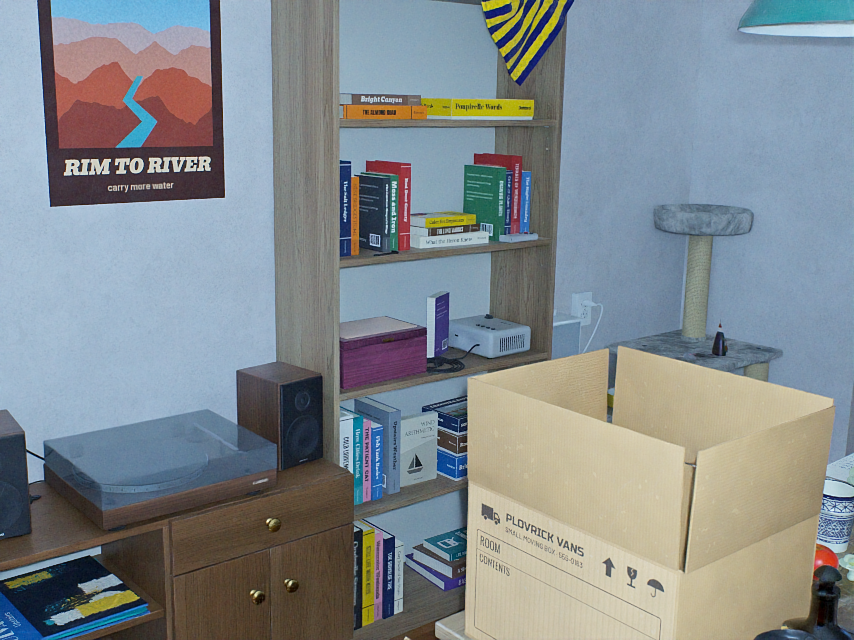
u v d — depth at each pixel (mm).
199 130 2530
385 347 2695
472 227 2871
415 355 2768
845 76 3331
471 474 1406
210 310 2641
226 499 2330
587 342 3631
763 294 3665
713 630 1217
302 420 2513
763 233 3635
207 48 2505
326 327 2563
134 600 2269
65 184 2341
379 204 2653
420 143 2945
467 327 3004
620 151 3562
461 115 2726
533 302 3084
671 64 3655
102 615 2202
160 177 2486
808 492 1295
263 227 2698
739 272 3731
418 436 2901
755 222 3654
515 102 2835
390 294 2973
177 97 2478
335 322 2537
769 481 1226
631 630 1217
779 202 3571
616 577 1225
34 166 2291
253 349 2745
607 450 1201
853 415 3484
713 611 1209
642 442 1157
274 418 2479
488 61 3055
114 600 2267
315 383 2526
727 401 1432
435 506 3246
